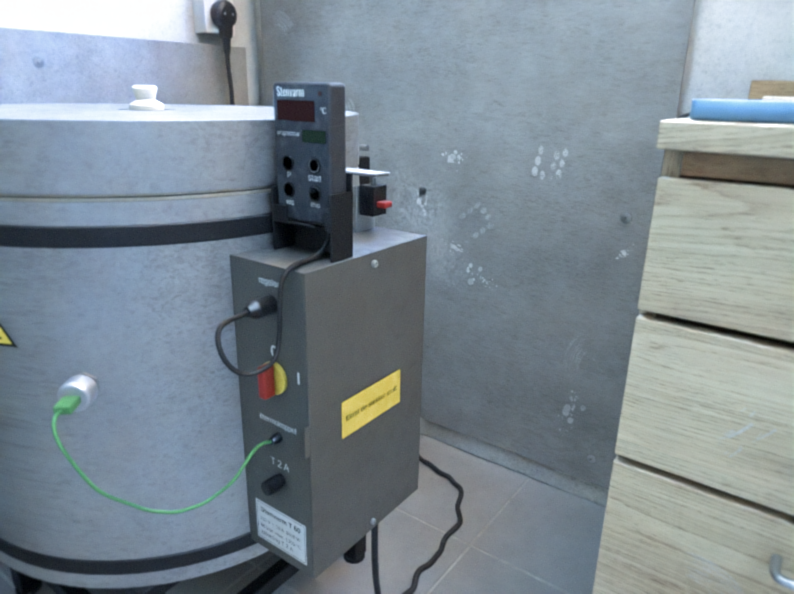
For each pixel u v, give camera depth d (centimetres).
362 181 110.1
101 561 75.9
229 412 74.6
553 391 134.2
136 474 72.6
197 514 76.8
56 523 74.5
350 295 69.3
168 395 70.5
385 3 134.6
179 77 145.0
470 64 126.3
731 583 66.0
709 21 102.2
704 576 67.6
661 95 106.5
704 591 68.0
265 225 70.6
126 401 69.4
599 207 117.9
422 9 129.6
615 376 124.7
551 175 122.0
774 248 55.6
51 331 65.9
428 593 111.6
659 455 67.1
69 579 77.3
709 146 55.7
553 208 123.5
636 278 117.1
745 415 60.7
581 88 114.2
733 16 100.0
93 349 66.8
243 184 67.6
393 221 148.7
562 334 129.4
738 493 63.1
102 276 64.3
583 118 115.4
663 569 70.4
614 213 116.5
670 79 105.0
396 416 83.2
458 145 132.7
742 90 101.9
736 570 65.3
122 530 74.7
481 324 141.0
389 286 75.3
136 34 137.6
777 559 61.6
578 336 127.4
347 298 69.0
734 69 101.8
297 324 65.0
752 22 98.7
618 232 116.9
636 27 106.1
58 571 77.2
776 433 59.5
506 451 148.1
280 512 75.9
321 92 61.5
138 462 72.1
